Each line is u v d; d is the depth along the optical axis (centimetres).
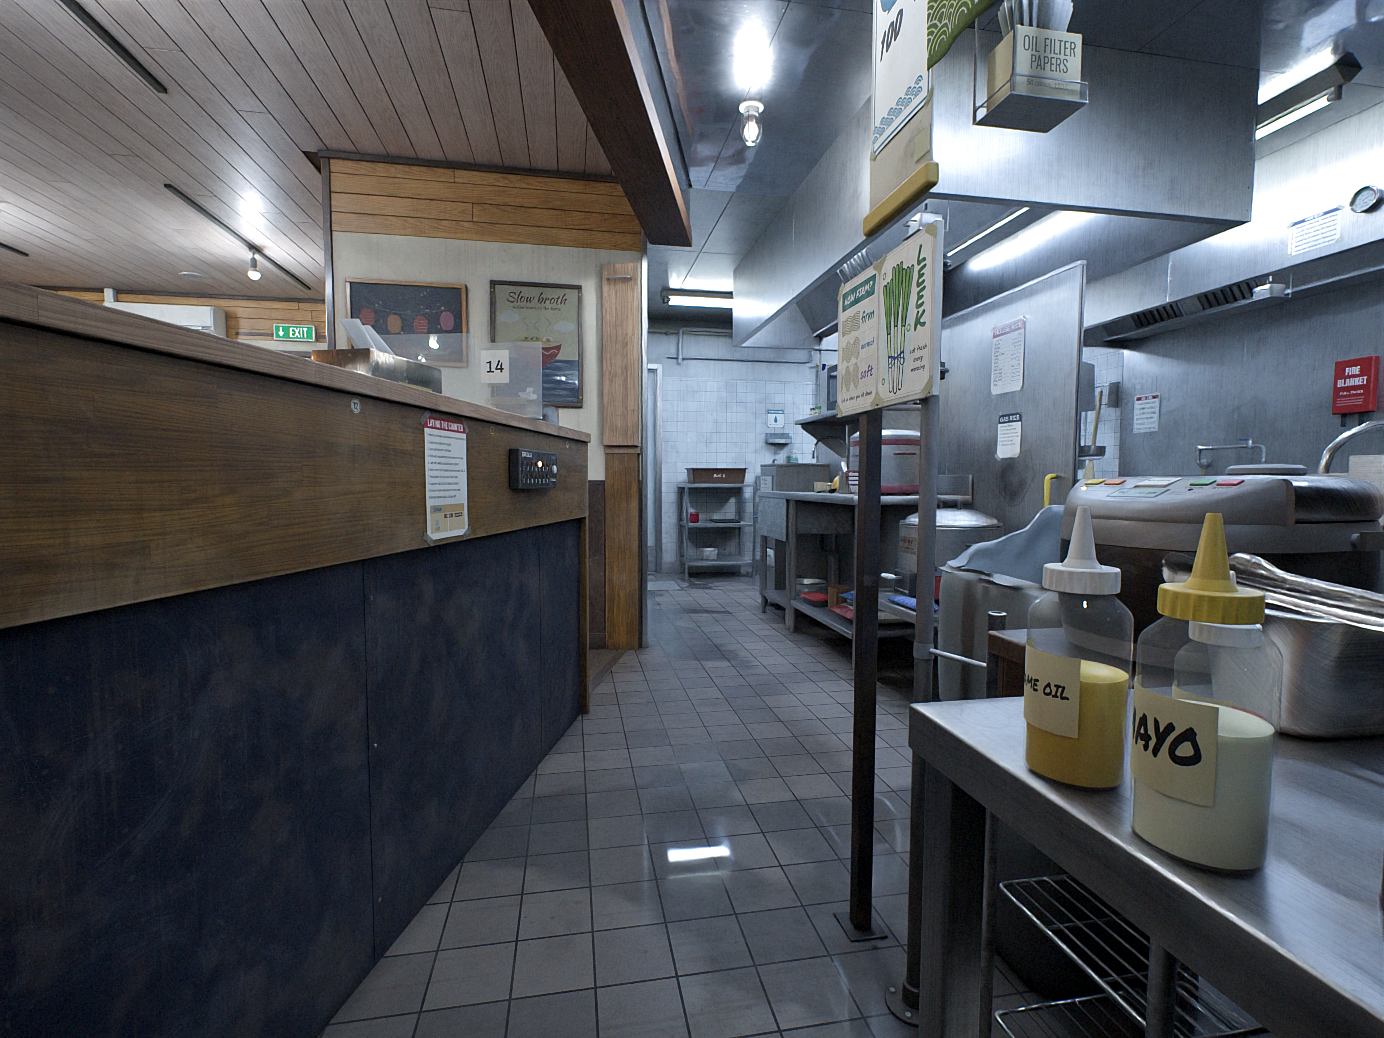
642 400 350.4
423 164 322.6
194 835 84.1
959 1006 56.1
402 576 131.2
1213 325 426.4
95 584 68.5
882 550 401.4
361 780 118.6
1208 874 33.2
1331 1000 26.1
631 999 115.8
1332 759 47.0
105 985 73.0
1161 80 240.0
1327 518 70.4
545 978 120.6
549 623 219.5
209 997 86.6
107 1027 73.2
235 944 90.8
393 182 322.2
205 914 85.9
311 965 106.1
